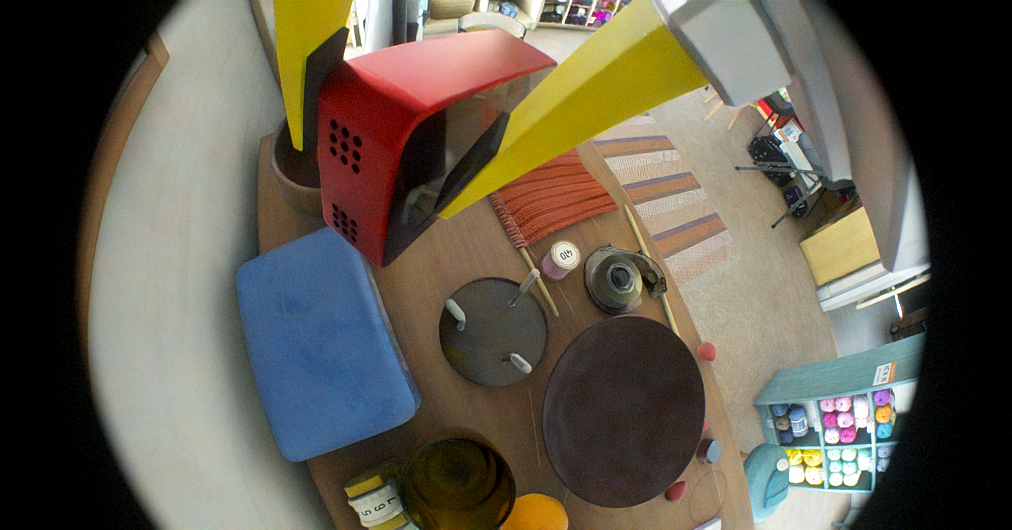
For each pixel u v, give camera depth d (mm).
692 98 2012
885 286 968
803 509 982
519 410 271
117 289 79
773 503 687
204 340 161
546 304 311
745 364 1234
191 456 101
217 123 221
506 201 337
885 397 464
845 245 1296
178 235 150
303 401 175
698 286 1323
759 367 1246
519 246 317
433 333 281
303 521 179
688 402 265
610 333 279
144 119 98
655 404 287
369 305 206
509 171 59
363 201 68
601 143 1512
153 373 96
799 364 1320
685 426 256
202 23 148
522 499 219
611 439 272
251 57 310
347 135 56
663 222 1404
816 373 945
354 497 179
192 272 164
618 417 281
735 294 1363
